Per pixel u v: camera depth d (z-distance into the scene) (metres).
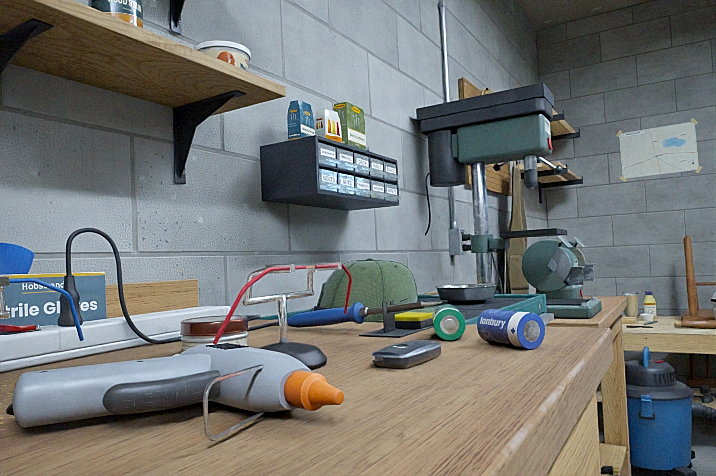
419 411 0.302
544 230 1.559
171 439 0.271
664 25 3.262
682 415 2.145
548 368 0.399
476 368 0.411
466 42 2.384
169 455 0.247
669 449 2.139
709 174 3.134
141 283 0.852
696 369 3.153
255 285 1.110
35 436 0.285
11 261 0.632
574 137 3.337
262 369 0.297
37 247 0.736
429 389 0.352
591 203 3.474
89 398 0.292
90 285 0.649
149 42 0.677
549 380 0.361
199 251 0.987
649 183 3.297
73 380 0.291
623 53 3.382
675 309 3.217
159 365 0.315
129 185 0.867
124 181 0.860
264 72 1.179
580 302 1.551
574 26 3.541
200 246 0.989
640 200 3.323
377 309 0.638
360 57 1.548
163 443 0.265
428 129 1.770
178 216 0.949
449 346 0.520
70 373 0.295
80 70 0.752
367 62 1.588
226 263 1.046
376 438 0.259
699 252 3.154
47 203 0.752
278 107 1.211
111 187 0.839
